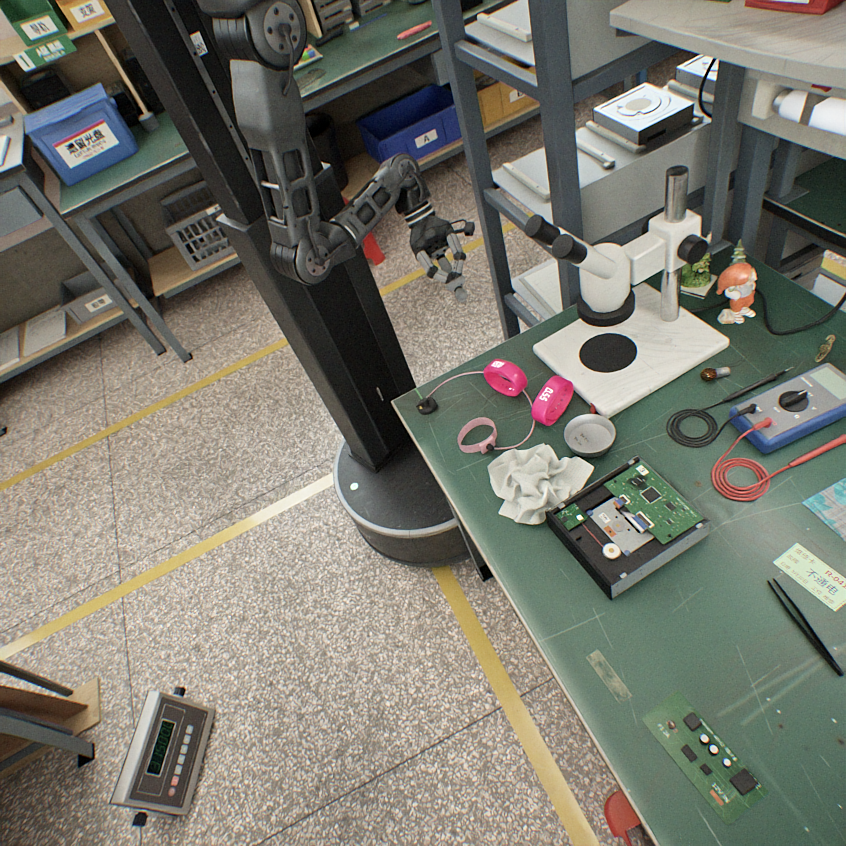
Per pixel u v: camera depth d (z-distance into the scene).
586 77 0.966
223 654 1.806
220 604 1.917
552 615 0.861
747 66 0.683
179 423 2.518
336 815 1.457
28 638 2.037
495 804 1.383
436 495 1.645
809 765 0.685
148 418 2.593
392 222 3.034
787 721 0.712
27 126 2.192
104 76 2.568
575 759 1.396
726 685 0.749
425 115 3.162
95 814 1.618
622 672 0.791
